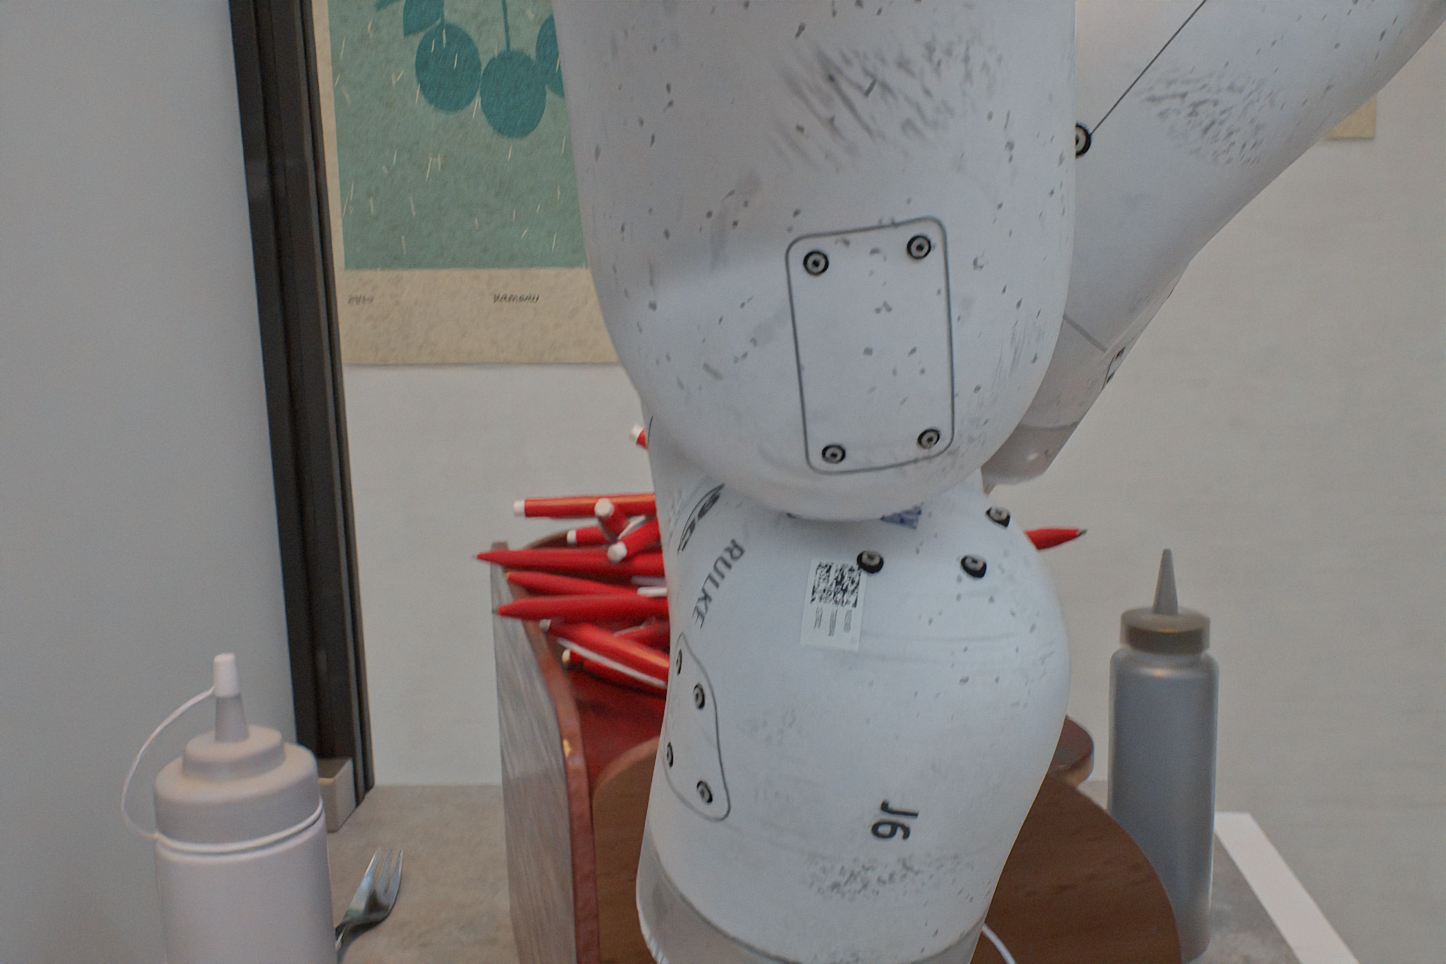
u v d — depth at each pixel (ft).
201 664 2.787
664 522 1.102
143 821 2.538
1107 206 1.167
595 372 5.826
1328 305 5.571
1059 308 0.760
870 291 0.683
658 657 1.914
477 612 6.056
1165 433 5.708
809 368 0.703
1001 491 5.799
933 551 0.881
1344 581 5.769
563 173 5.677
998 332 0.717
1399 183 5.468
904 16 0.630
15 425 2.152
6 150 2.145
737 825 0.915
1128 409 5.700
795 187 0.662
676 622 0.988
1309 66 1.090
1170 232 1.167
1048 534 1.870
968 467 0.769
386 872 2.901
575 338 5.795
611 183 0.716
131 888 2.490
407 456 5.949
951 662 0.852
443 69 5.636
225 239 2.942
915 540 0.885
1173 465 5.730
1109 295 1.209
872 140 0.652
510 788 2.491
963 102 0.657
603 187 0.725
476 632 6.074
